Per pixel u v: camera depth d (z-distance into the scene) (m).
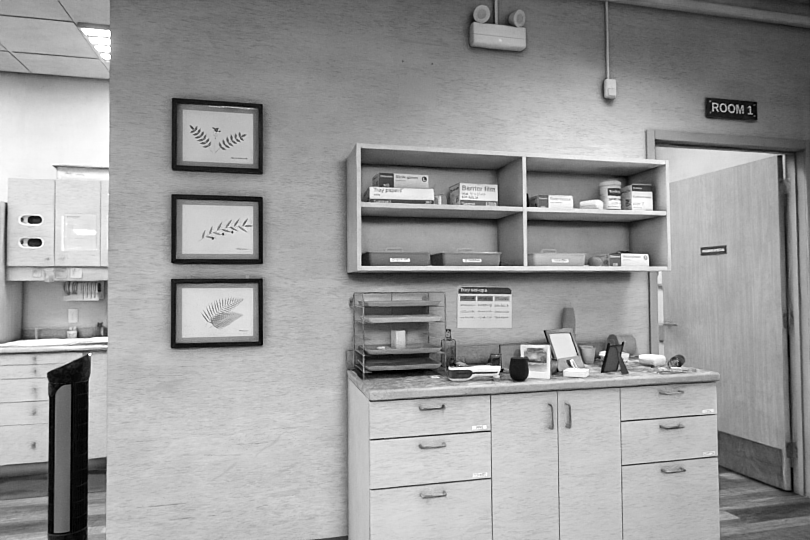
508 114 2.991
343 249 2.756
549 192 3.023
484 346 2.897
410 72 2.866
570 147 3.076
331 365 2.725
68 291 4.440
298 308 2.695
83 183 4.311
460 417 2.249
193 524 2.553
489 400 2.281
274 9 2.709
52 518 2.420
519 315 2.973
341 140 2.769
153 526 2.512
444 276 2.878
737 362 3.884
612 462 2.409
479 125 2.949
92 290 4.470
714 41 3.328
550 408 2.346
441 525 2.217
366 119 2.803
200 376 2.579
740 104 3.344
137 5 2.560
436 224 2.863
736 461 3.891
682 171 4.657
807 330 3.443
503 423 2.293
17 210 4.197
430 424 2.218
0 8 3.489
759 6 3.417
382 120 2.823
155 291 2.543
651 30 3.224
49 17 3.609
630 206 2.894
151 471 2.517
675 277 4.456
